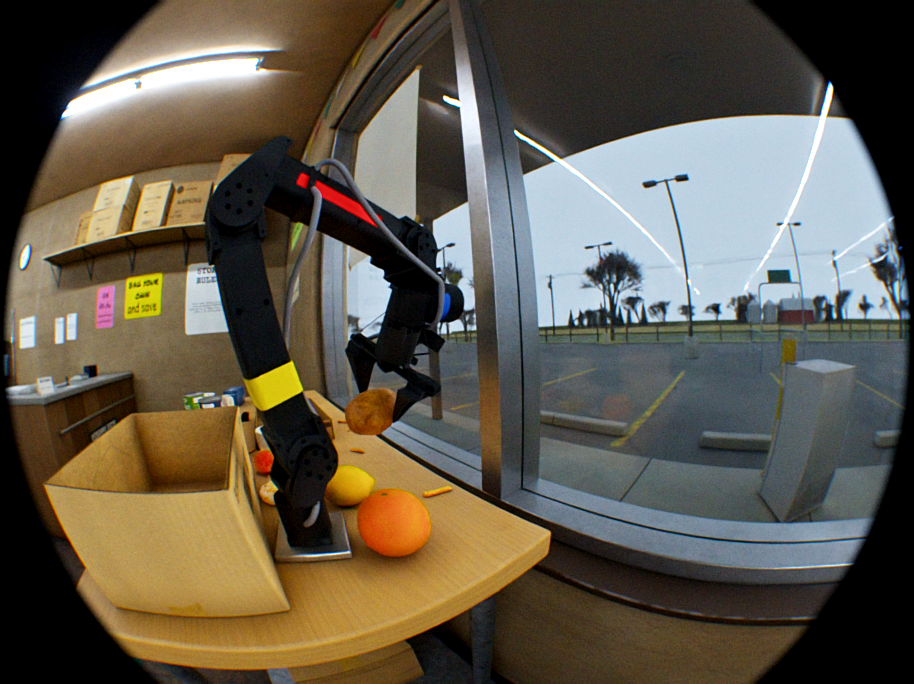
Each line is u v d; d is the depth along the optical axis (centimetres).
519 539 27.7
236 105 125.5
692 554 20.0
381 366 41.2
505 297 46.9
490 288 46.2
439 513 34.6
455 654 43.2
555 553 33.4
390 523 23.7
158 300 168.2
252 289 21.7
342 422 77.5
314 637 11.5
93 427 58.5
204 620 7.0
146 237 135.3
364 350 43.9
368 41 97.0
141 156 96.2
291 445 24.3
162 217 137.8
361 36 102.4
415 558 25.2
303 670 19.5
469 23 44.1
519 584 36.3
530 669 31.4
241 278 20.7
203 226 173.9
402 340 39.6
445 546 27.4
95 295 99.7
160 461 25.3
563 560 31.4
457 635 54.6
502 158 47.7
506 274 47.2
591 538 32.0
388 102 88.4
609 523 33.9
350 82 109.5
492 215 45.5
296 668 19.3
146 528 7.2
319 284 141.4
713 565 15.8
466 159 48.0
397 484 43.1
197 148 150.6
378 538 23.2
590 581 25.5
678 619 13.6
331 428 63.7
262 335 22.6
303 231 171.0
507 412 47.2
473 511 34.8
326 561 22.8
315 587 18.2
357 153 113.9
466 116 46.7
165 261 170.0
